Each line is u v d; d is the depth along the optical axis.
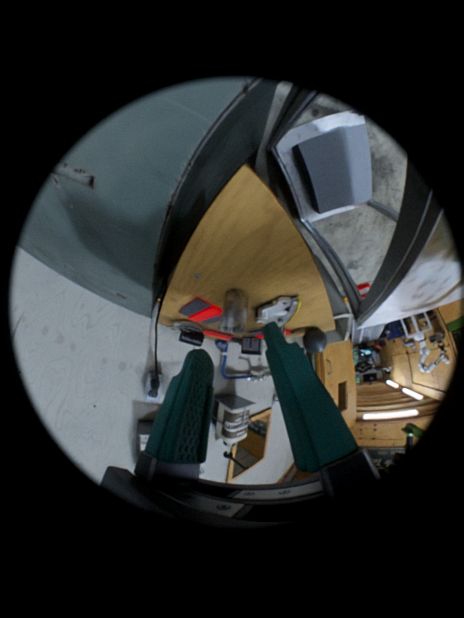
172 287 0.139
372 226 0.458
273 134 0.143
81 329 0.172
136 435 0.145
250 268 0.097
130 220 0.050
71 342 0.135
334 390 0.899
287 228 0.060
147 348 0.323
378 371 2.879
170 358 0.369
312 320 0.185
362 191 0.224
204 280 0.120
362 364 2.958
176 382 0.050
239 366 0.581
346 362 1.135
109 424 0.123
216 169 0.074
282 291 0.121
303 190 0.399
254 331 0.275
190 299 0.164
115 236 0.059
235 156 0.077
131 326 0.305
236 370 0.559
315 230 0.464
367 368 2.814
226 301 0.122
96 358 0.186
